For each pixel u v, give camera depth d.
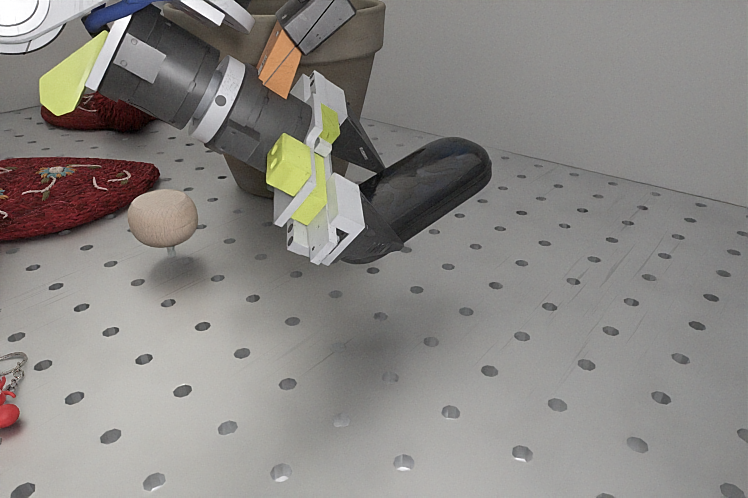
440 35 0.794
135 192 0.641
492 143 0.808
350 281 0.491
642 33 0.623
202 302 0.463
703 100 0.610
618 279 0.491
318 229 0.328
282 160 0.307
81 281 0.493
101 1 0.266
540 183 0.691
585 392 0.367
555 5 0.673
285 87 0.343
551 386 0.372
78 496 0.299
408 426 0.342
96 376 0.383
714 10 0.571
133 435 0.337
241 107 0.326
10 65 0.987
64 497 0.299
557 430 0.338
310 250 0.325
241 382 0.377
